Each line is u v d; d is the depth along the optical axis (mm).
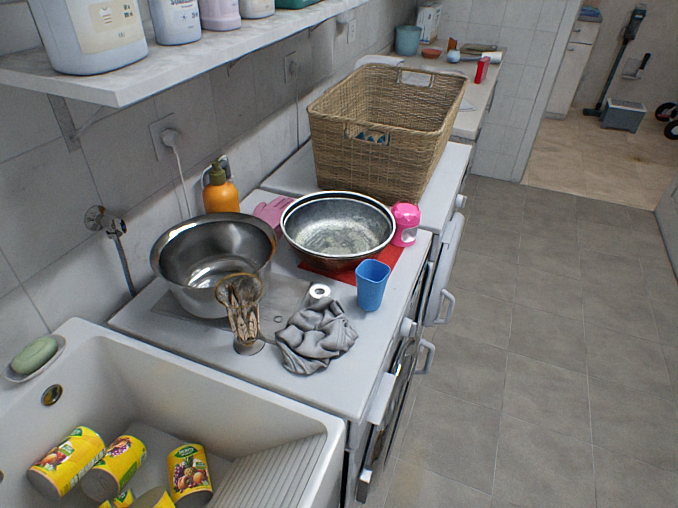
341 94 1368
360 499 1046
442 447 1571
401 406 1352
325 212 1157
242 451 879
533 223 2750
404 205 1082
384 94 1735
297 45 1422
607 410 1716
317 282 987
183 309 903
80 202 801
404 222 1053
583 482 1492
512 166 3104
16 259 714
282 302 930
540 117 2833
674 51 3938
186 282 943
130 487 881
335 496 792
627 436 1632
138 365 820
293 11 953
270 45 1271
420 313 1388
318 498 620
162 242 877
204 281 965
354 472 901
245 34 766
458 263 2406
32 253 738
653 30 3907
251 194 1277
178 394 830
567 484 1485
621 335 2031
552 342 1981
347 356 827
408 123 1602
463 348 1934
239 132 1236
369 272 919
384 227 1085
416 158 1112
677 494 1473
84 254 840
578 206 2935
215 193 947
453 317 2081
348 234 1129
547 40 2585
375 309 916
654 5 3806
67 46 528
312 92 1627
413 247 1104
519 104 2848
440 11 2611
